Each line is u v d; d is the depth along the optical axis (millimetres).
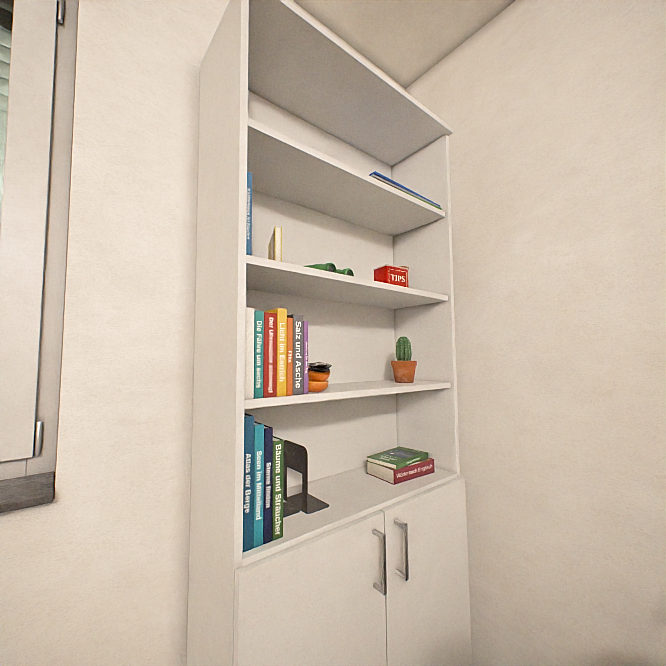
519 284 1140
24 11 823
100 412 762
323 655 731
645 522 876
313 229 1139
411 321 1305
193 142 932
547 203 1084
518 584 1107
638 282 904
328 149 1204
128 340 805
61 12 872
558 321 1046
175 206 892
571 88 1045
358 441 1209
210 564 733
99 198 786
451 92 1377
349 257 1237
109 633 750
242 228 693
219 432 723
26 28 824
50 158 852
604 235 965
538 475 1073
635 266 910
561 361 1036
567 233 1037
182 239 898
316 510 857
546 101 1099
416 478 1086
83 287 757
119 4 838
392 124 1166
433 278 1235
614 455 929
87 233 768
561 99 1065
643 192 904
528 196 1129
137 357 815
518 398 1128
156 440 830
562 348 1035
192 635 805
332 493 969
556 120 1074
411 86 1543
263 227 1018
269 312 789
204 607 750
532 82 1135
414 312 1296
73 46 897
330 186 988
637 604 882
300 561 709
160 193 870
